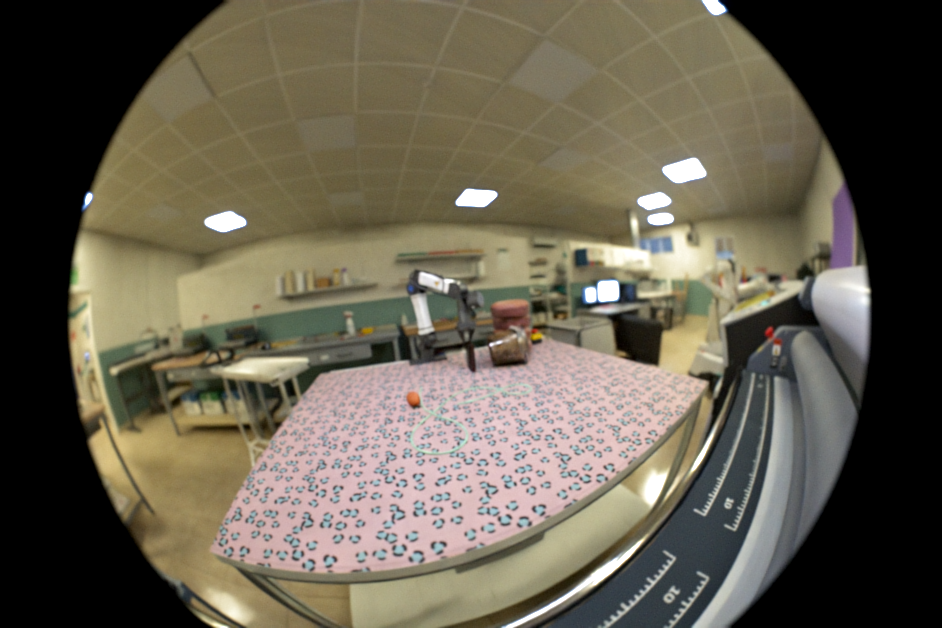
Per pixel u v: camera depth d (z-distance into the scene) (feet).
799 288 0.924
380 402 2.389
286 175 6.744
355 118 4.939
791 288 1.257
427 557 0.698
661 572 0.354
